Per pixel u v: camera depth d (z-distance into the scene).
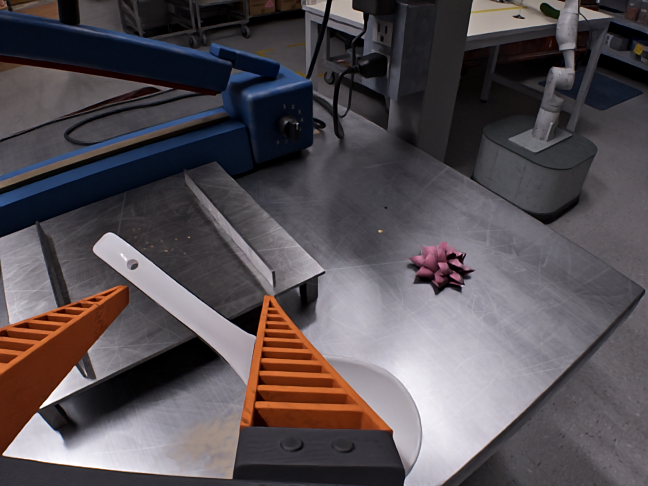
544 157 1.814
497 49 2.747
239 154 0.512
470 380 0.321
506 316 0.369
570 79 1.712
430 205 0.490
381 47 0.512
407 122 0.605
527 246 0.439
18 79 3.457
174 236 0.390
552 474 1.103
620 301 0.382
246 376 0.180
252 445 0.084
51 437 0.277
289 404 0.101
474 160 2.369
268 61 0.495
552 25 1.785
